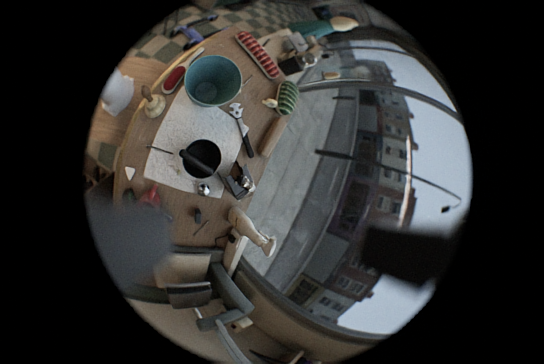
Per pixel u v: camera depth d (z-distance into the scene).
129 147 0.124
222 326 0.099
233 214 0.469
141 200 0.149
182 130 0.268
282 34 0.442
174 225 0.301
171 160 0.266
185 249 0.317
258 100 0.450
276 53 0.518
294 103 0.514
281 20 0.750
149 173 0.207
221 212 0.468
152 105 0.131
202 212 0.396
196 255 0.323
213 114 0.333
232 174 0.470
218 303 0.344
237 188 0.395
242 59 0.303
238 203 0.531
